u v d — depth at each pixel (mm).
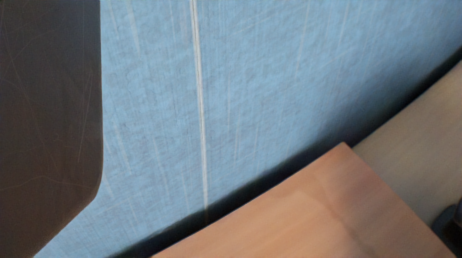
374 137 272
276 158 249
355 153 241
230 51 161
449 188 224
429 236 185
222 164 218
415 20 232
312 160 285
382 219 202
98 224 200
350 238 200
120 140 164
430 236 185
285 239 210
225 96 178
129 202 199
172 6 133
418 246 183
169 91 159
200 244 219
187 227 253
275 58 178
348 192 222
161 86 155
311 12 170
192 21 141
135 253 244
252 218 225
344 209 214
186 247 220
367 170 229
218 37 152
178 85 159
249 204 232
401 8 211
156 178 196
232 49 160
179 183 209
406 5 213
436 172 236
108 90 144
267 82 187
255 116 202
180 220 241
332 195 223
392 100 300
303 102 218
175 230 248
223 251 213
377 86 263
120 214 203
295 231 212
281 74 189
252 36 161
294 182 236
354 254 192
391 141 265
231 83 174
